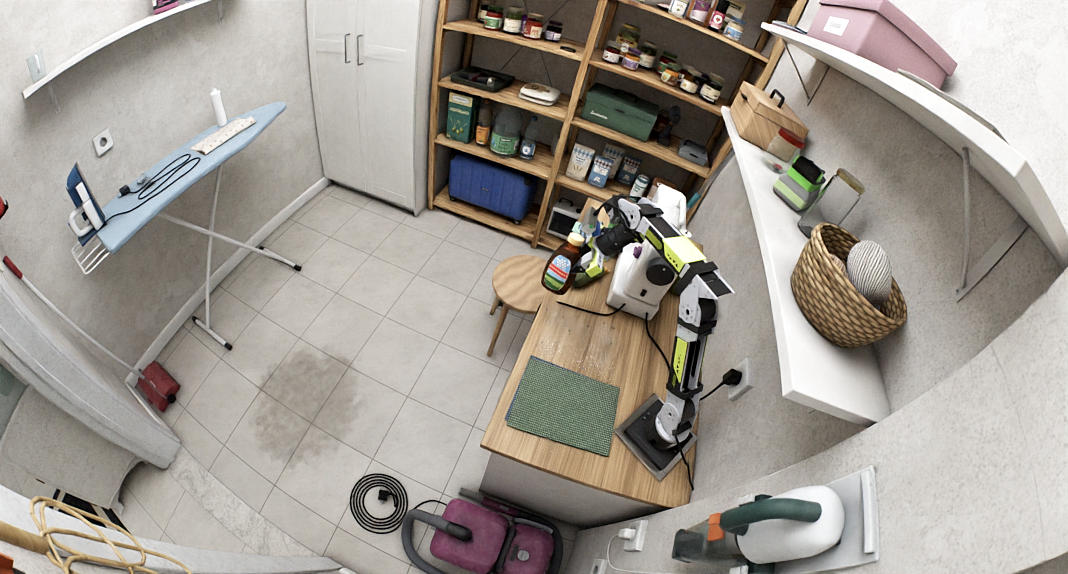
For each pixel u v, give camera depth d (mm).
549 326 1047
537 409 870
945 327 306
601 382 960
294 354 1498
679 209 1093
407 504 1235
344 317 1702
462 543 1022
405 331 1746
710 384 984
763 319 832
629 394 960
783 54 1131
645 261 982
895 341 396
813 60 866
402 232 2171
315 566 790
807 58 911
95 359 768
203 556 354
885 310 409
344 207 2198
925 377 318
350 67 1580
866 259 371
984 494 139
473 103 1809
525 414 854
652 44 1474
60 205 508
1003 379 165
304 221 2039
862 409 348
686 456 870
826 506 290
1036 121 150
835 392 357
